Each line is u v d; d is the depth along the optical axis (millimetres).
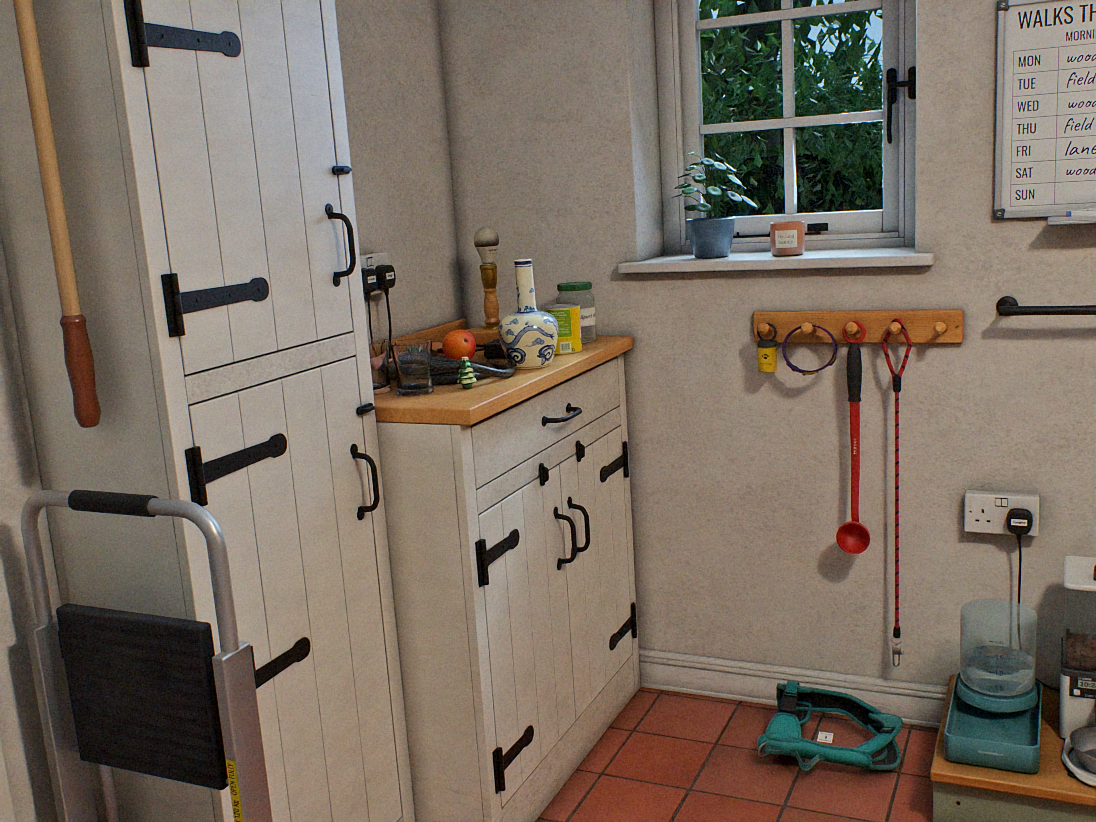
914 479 2445
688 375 2611
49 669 1602
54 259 1491
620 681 2689
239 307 1654
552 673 2317
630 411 2692
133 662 1529
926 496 2442
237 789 1474
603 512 2554
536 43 2591
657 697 2766
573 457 2386
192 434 1574
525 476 2173
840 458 2503
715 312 2551
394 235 2528
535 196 2674
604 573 2571
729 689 2724
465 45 2666
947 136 2269
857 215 2576
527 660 2204
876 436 2459
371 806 2016
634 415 2690
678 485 2681
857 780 2335
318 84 1814
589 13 2523
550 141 2628
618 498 2640
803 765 2313
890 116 2461
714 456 2627
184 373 1556
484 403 1962
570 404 2358
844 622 2582
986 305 2307
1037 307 2193
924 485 2439
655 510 2721
